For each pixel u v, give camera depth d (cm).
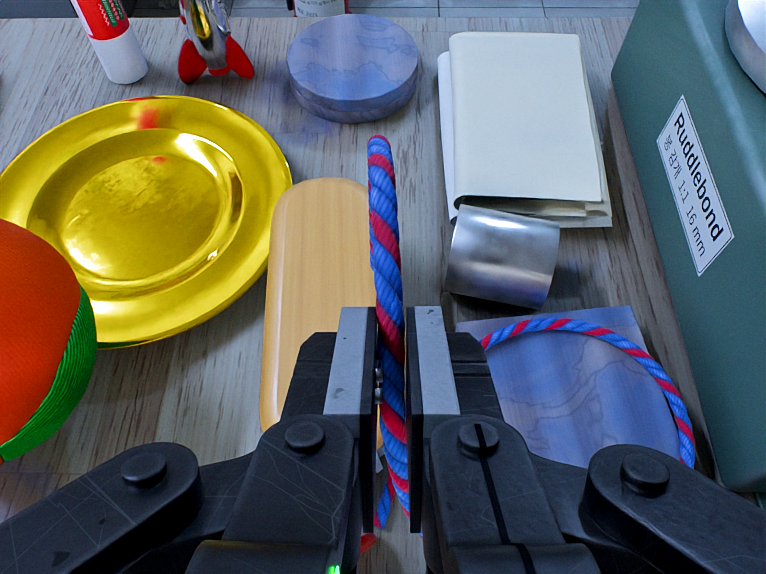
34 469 24.8
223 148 32.3
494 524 6.1
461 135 30.4
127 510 6.3
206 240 29.8
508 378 24.7
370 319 10.6
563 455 23.1
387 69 34.6
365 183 32.5
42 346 19.5
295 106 35.7
